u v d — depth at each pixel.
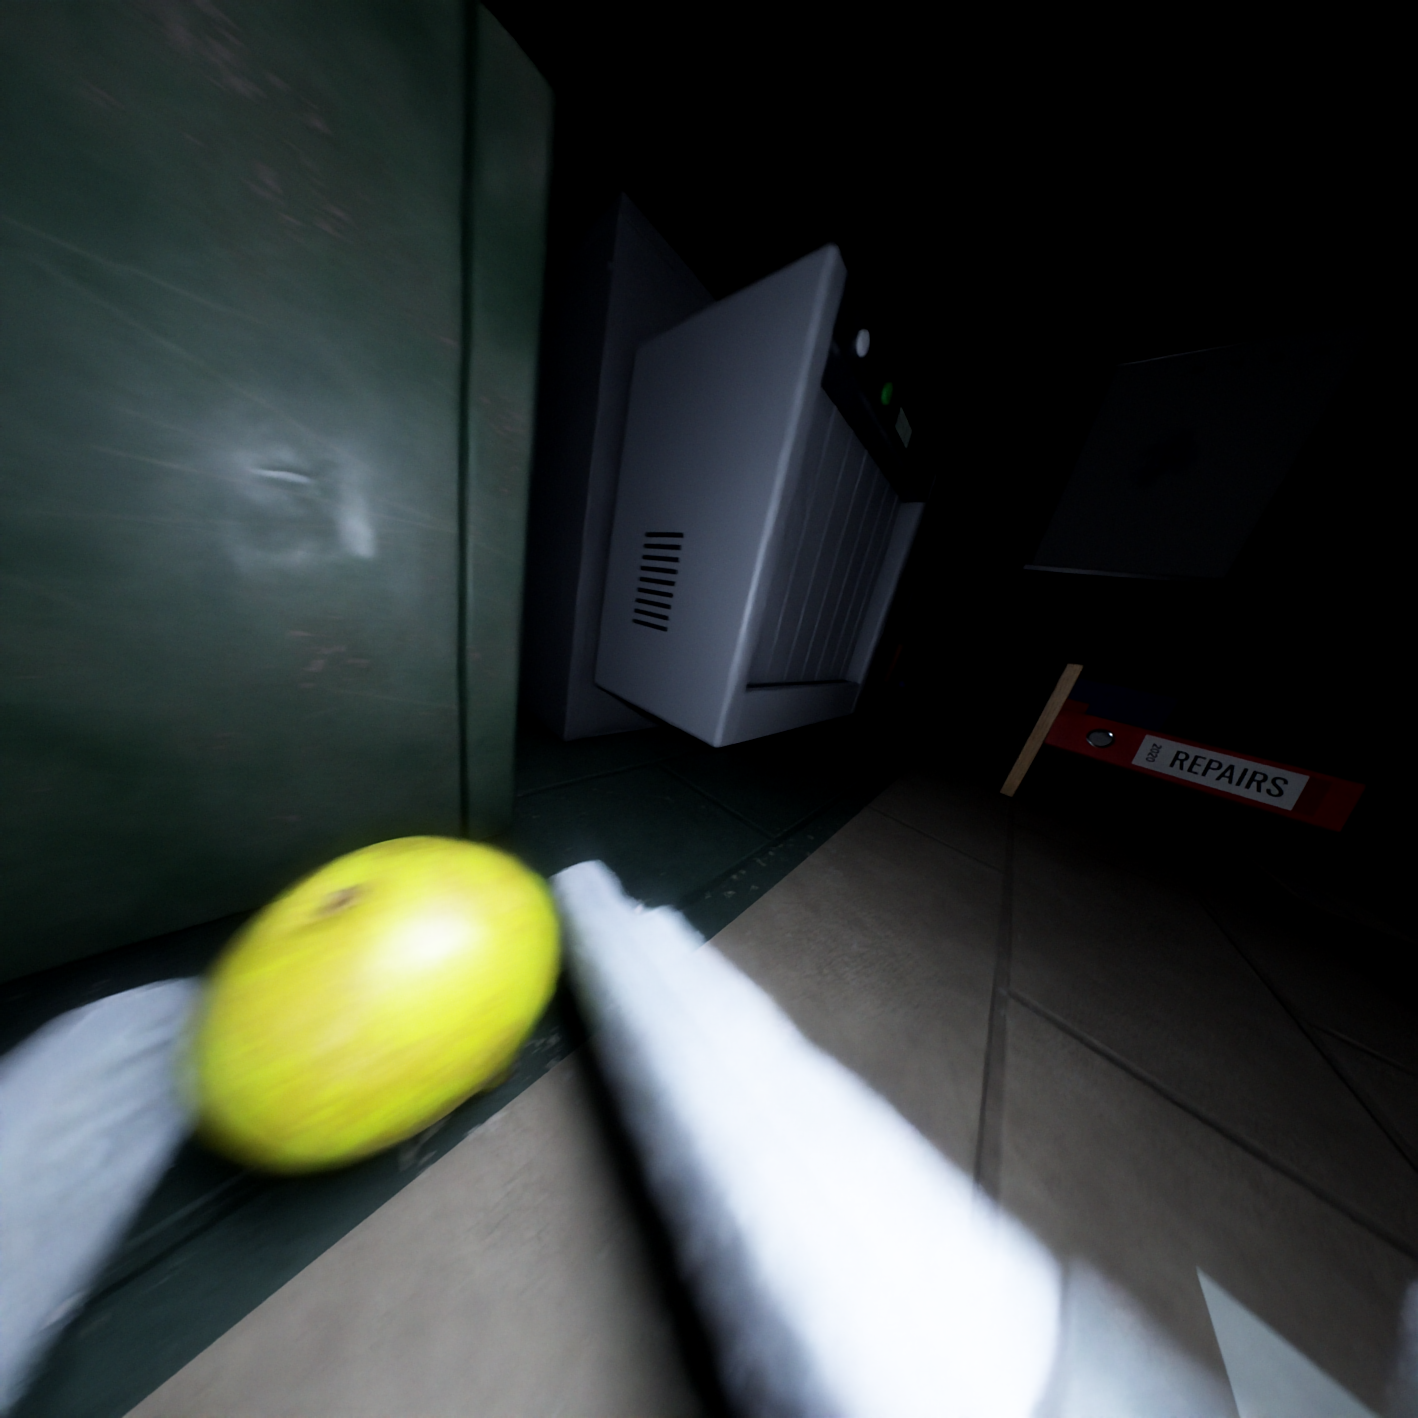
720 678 0.338
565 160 0.758
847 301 0.254
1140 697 1.009
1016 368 1.488
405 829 0.238
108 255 0.106
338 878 0.067
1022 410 1.431
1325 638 1.065
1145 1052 0.222
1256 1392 0.111
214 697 0.157
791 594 0.401
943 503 1.731
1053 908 0.352
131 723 0.143
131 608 0.133
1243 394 1.109
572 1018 0.187
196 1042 0.050
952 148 1.531
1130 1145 0.173
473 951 0.063
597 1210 0.127
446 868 0.070
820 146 1.173
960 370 1.619
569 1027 0.182
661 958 0.058
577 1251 0.117
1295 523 1.079
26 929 0.141
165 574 0.136
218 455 0.135
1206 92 1.084
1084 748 0.568
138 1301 0.094
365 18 0.120
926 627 1.528
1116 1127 0.180
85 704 0.133
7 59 0.087
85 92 0.095
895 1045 0.202
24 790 0.130
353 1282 0.104
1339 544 1.031
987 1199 0.147
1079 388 1.369
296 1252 0.106
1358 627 1.024
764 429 0.279
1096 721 0.565
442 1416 0.088
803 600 0.424
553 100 0.161
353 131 0.128
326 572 0.169
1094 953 0.301
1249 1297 0.131
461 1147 0.135
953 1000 0.236
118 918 0.158
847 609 0.524
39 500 0.113
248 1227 0.108
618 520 0.420
